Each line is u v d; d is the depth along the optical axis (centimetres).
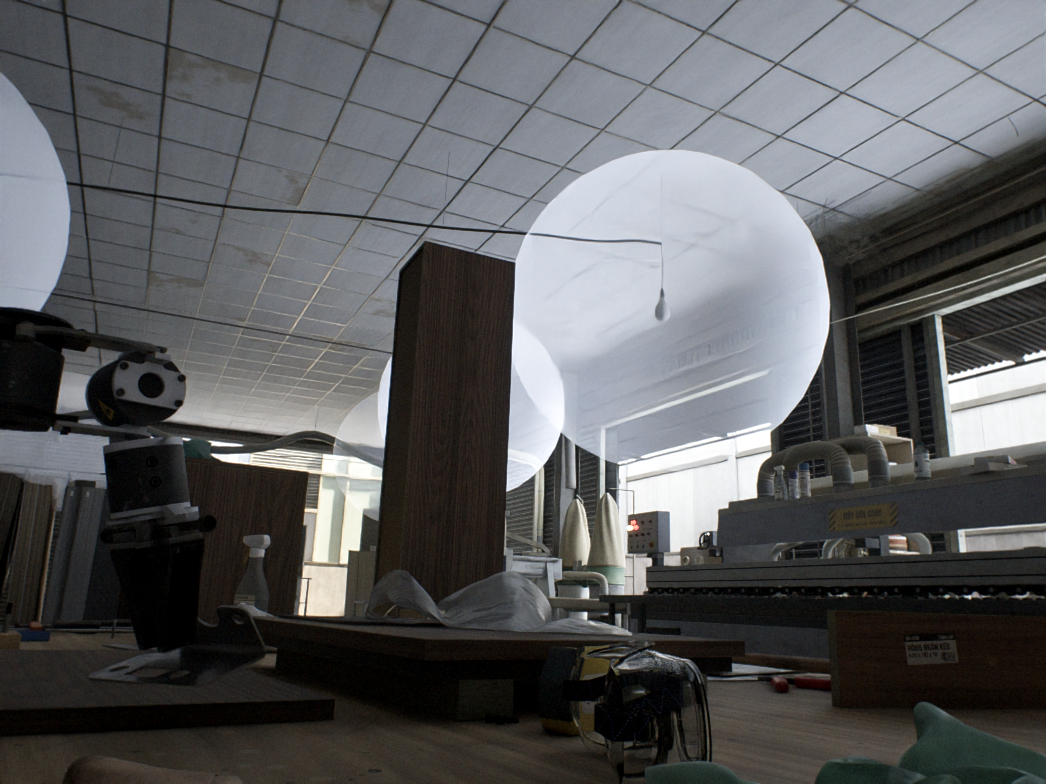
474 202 701.4
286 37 501.1
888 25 471.7
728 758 56.8
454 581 303.8
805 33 481.4
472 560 309.1
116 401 57.0
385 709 75.9
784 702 93.6
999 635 96.0
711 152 611.2
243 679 80.8
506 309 341.3
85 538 1015.4
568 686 59.0
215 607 249.2
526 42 498.5
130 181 684.9
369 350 1130.7
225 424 1661.6
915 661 93.1
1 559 1174.6
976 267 630.3
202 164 653.7
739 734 68.1
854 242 750.1
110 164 658.4
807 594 508.7
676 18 473.4
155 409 59.0
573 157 624.8
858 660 91.8
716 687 109.3
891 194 662.1
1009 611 332.2
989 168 617.9
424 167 647.5
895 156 606.9
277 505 266.6
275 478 268.0
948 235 661.2
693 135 590.2
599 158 625.3
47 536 1238.3
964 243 653.8
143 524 56.4
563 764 52.7
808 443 527.1
